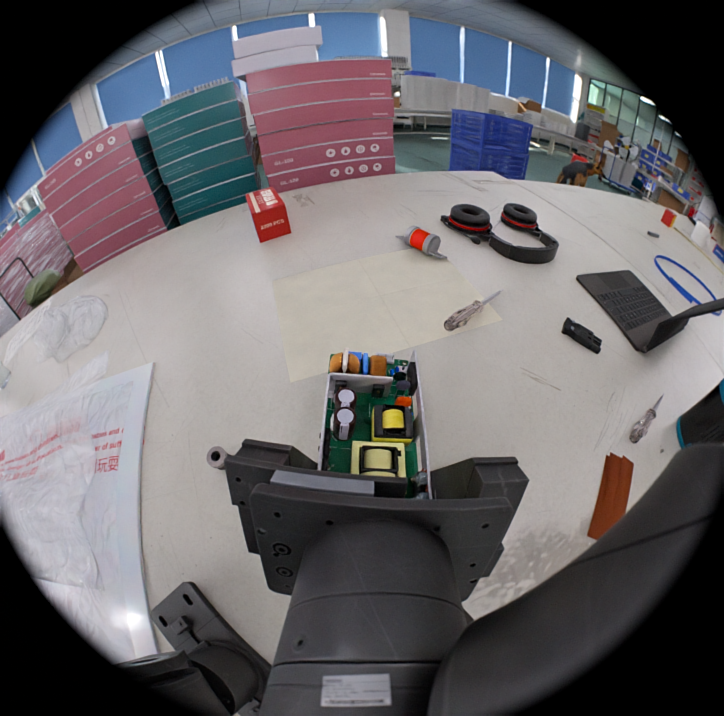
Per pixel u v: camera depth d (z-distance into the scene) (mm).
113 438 272
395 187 693
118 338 400
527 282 410
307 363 336
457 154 1934
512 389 293
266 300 415
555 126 4534
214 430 287
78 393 283
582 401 272
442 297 393
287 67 575
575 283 409
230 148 832
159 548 200
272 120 715
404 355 334
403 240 474
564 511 202
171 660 68
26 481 193
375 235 515
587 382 287
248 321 390
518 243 490
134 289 497
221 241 568
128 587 161
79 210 670
